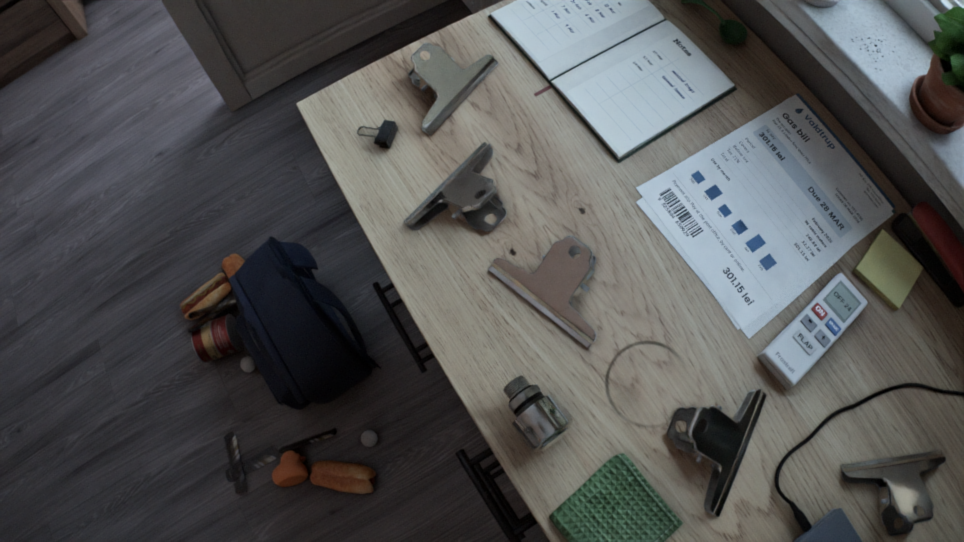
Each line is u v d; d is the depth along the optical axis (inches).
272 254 40.27
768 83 32.45
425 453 52.45
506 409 25.40
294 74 68.21
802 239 28.52
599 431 25.04
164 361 55.20
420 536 49.48
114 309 57.27
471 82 31.83
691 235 28.57
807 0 27.89
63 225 61.30
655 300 27.37
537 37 33.04
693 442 23.10
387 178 29.82
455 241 28.48
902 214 28.88
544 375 26.00
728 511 23.60
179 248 60.21
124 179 63.74
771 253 28.22
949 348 26.26
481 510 50.50
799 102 31.87
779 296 27.35
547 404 23.52
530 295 27.19
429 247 28.35
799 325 26.01
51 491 49.07
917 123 25.18
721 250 28.27
